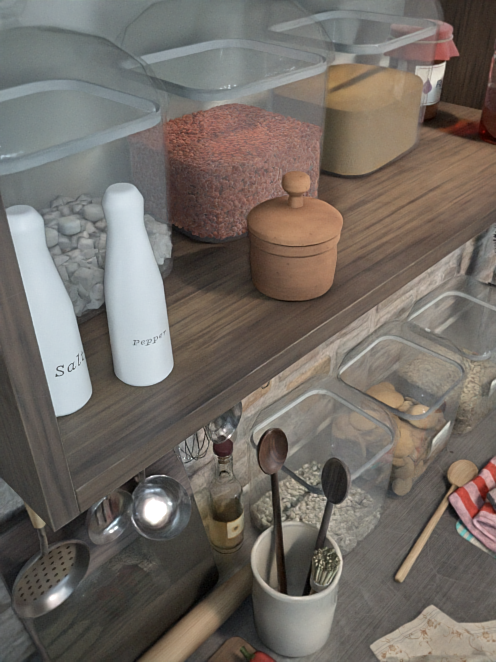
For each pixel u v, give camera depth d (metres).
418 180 0.724
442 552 1.079
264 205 0.520
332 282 0.541
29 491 0.371
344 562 1.066
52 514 0.365
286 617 0.878
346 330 1.241
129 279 0.398
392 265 0.574
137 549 0.908
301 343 0.490
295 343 0.484
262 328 0.498
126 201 0.375
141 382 0.440
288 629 0.892
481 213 0.656
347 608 1.000
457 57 0.916
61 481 0.359
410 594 1.018
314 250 0.497
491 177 0.729
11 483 0.392
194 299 0.532
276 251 0.498
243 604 1.007
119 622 0.904
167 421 0.417
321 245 0.497
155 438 0.406
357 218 0.649
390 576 1.044
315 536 0.941
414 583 1.034
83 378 0.419
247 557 1.075
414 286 1.389
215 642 0.959
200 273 0.565
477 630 0.967
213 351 0.476
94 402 0.432
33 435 0.330
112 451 0.396
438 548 1.086
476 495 1.144
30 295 0.372
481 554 1.076
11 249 0.278
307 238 0.489
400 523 1.127
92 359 0.469
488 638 0.957
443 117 0.899
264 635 0.936
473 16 0.877
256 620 0.943
